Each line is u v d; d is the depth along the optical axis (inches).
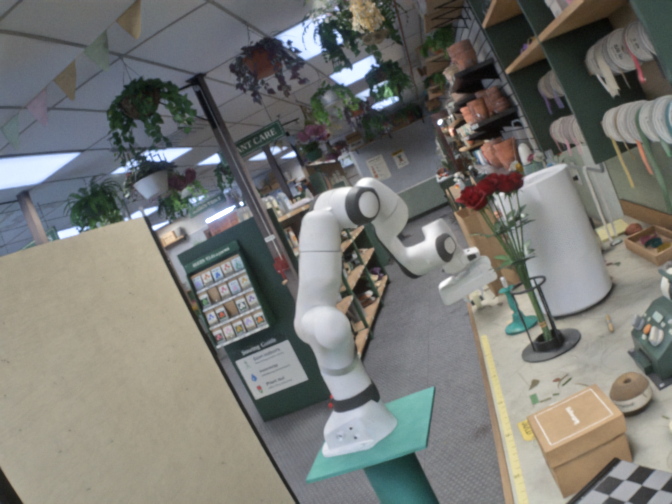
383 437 57.84
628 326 47.78
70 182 206.12
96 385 60.69
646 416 33.65
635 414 34.67
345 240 271.01
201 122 224.45
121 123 115.67
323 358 56.57
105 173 224.76
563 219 54.57
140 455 62.42
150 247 85.10
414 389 155.04
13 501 41.40
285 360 179.32
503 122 137.91
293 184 575.62
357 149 558.29
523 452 38.03
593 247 55.80
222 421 83.48
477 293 75.16
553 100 80.32
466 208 85.19
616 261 65.61
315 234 57.14
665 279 40.27
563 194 54.46
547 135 81.59
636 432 32.69
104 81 127.60
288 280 170.15
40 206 214.71
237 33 143.03
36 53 92.07
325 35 128.95
